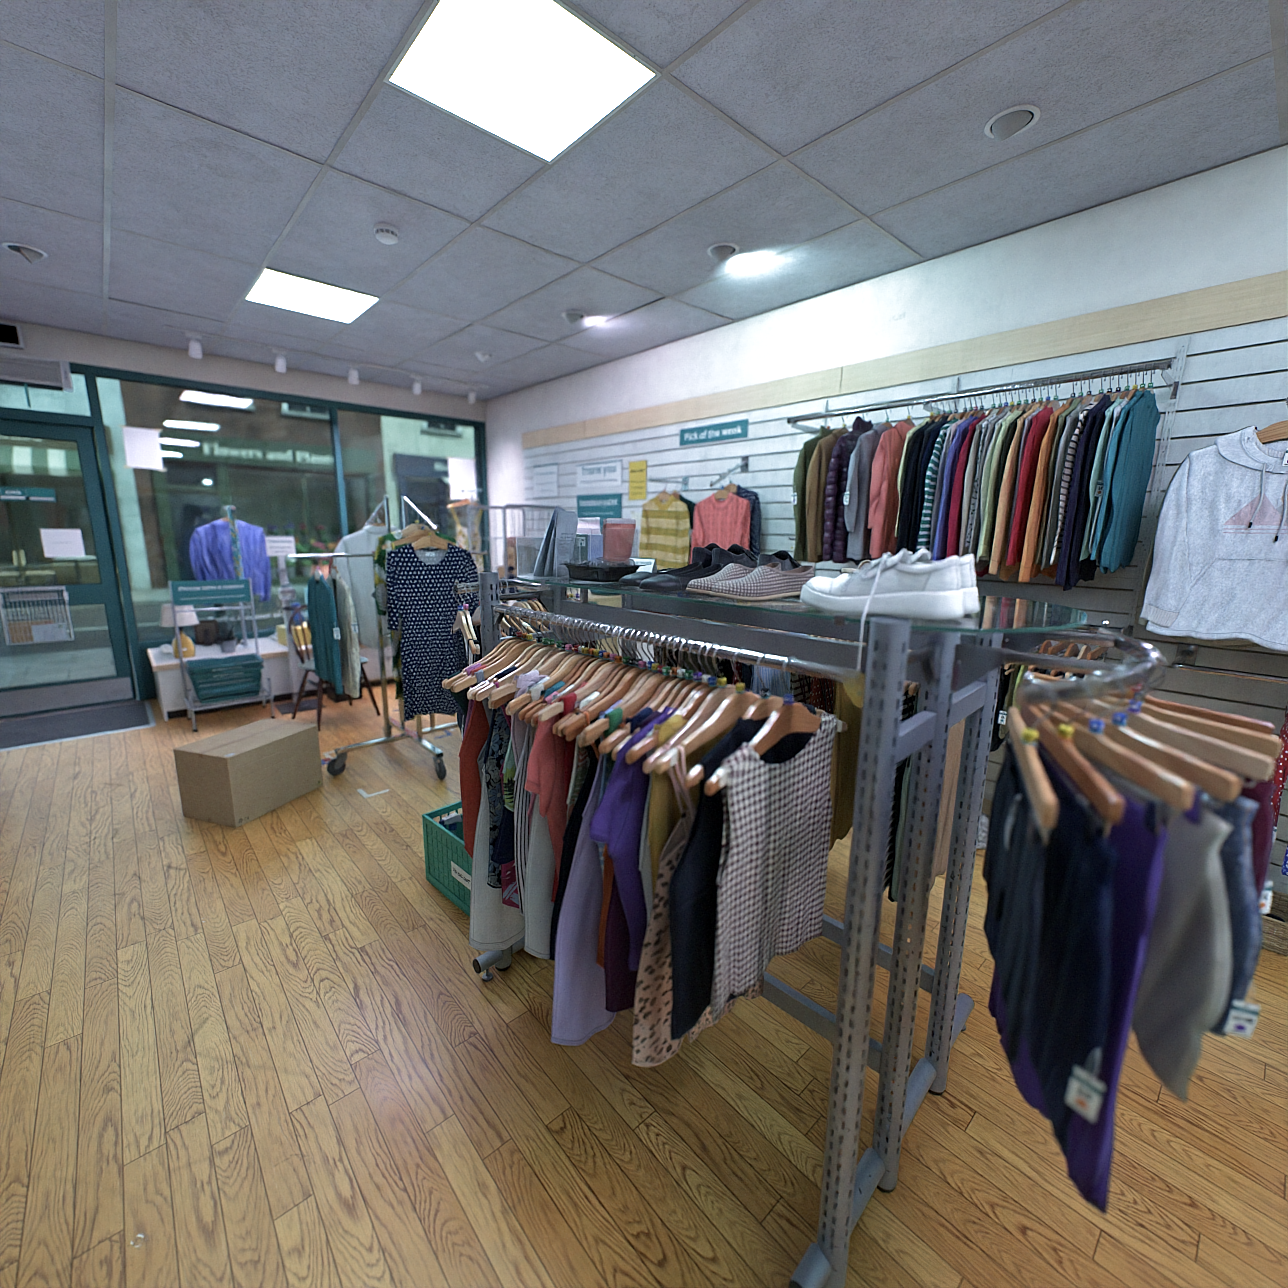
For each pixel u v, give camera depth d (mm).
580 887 1229
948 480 2421
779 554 1620
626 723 1140
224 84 1822
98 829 2792
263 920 2165
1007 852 841
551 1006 1791
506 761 1409
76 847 2638
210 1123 1440
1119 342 2402
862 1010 1004
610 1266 1171
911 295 2992
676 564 4136
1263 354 2129
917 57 1677
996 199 2381
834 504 2833
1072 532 2172
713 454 4042
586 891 1242
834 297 3292
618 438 4750
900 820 1582
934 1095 1530
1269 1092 1562
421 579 3084
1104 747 809
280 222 2633
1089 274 2470
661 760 991
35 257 2968
